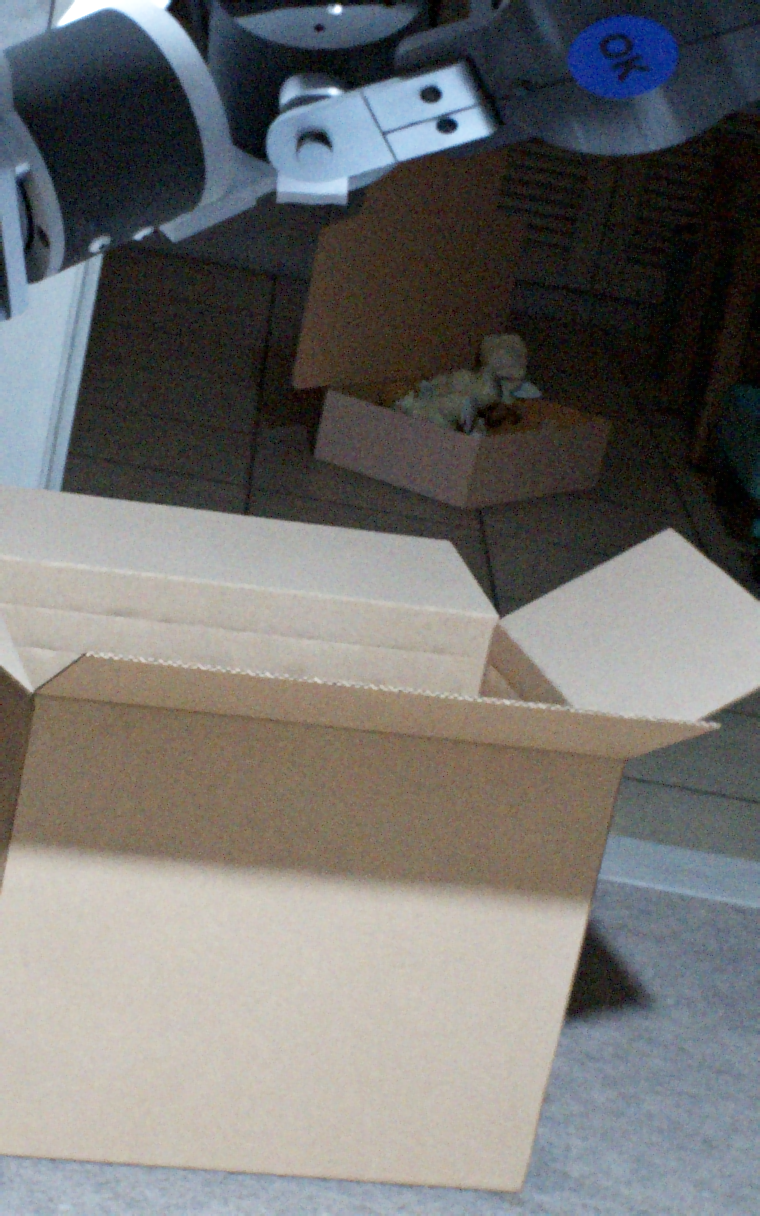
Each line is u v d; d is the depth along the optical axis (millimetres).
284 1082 2028
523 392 4320
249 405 4377
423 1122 2059
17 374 2613
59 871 1948
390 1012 2027
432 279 4238
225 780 1950
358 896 1996
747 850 2883
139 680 1836
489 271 4357
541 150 5448
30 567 2194
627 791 2988
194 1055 2008
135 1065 2002
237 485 3901
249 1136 2036
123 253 5401
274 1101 2031
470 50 736
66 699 1912
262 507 3814
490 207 4305
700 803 2994
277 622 2245
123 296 5007
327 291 4029
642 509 4199
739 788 3064
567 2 720
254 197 794
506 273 4397
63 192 730
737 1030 2449
